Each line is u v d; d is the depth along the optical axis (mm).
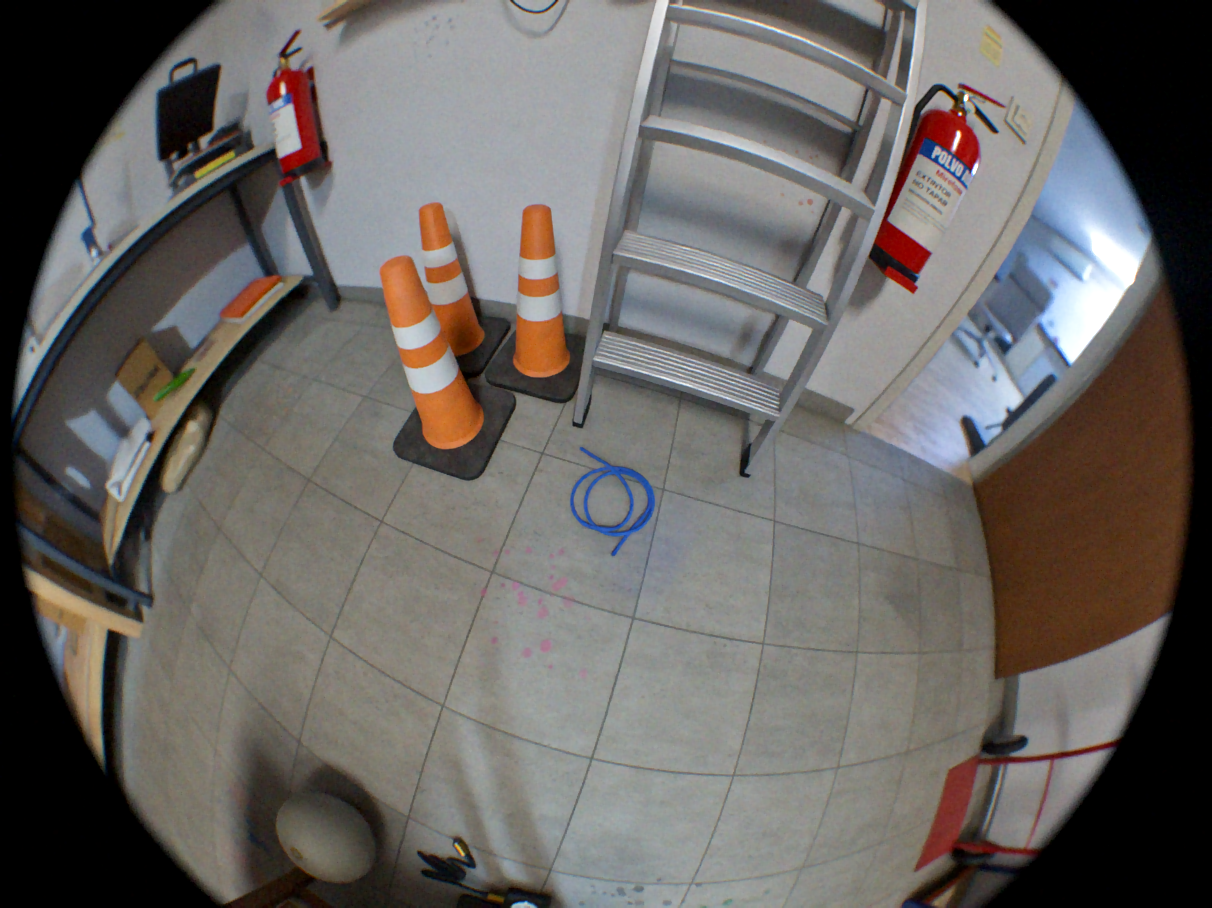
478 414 778
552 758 439
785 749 450
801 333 777
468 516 682
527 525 688
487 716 470
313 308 1069
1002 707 348
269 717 329
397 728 419
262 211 696
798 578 668
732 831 345
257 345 931
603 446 812
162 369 460
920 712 444
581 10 255
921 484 862
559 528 692
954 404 1215
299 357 899
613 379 936
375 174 626
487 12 249
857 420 924
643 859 313
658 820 371
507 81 414
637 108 320
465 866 261
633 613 610
